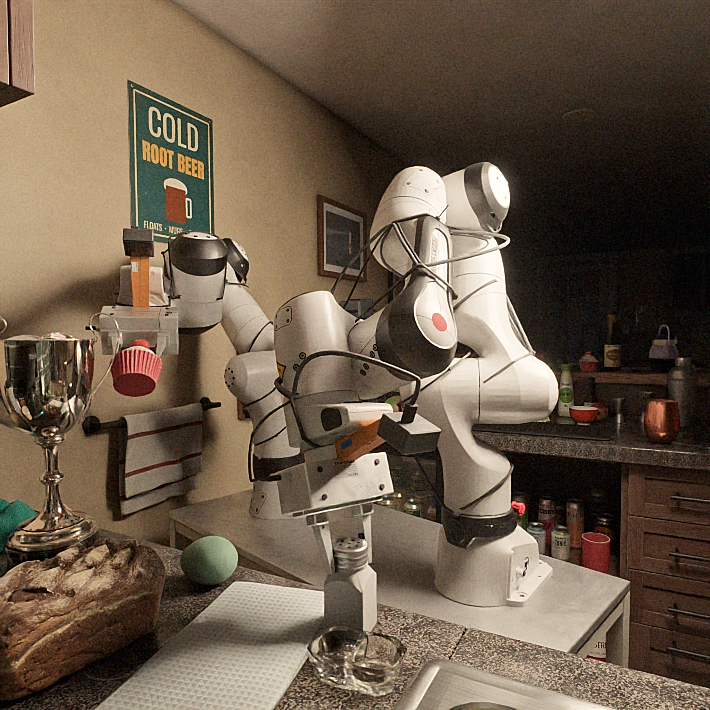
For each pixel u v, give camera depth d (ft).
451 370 2.737
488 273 2.924
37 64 3.638
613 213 13.740
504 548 2.702
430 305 1.917
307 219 6.671
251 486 5.759
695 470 4.447
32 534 2.074
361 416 1.715
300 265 6.546
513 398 2.652
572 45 5.489
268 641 1.748
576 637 2.390
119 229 4.249
